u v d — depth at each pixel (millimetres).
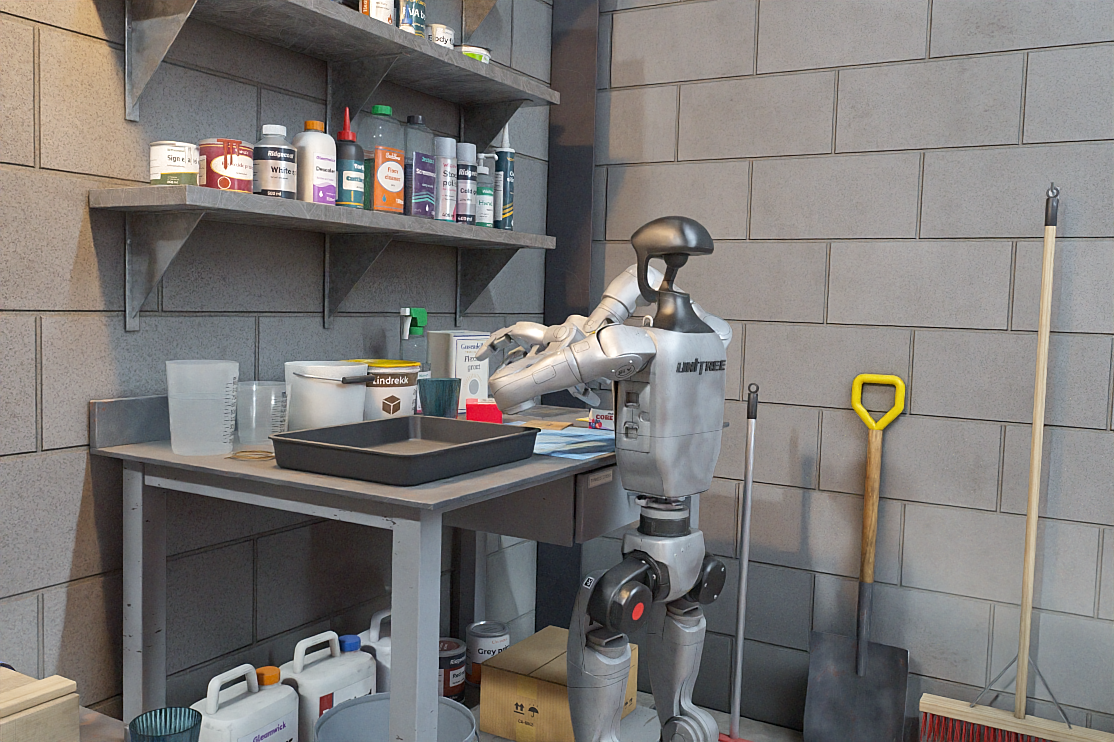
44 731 1077
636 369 1588
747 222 2674
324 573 2131
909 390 2479
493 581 2728
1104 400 2262
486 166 2579
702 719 1805
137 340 1688
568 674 1675
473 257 2470
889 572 2524
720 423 1717
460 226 2085
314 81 2018
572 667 1662
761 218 2654
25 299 1511
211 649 1870
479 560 2512
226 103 1825
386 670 1986
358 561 2226
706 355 1659
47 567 1568
